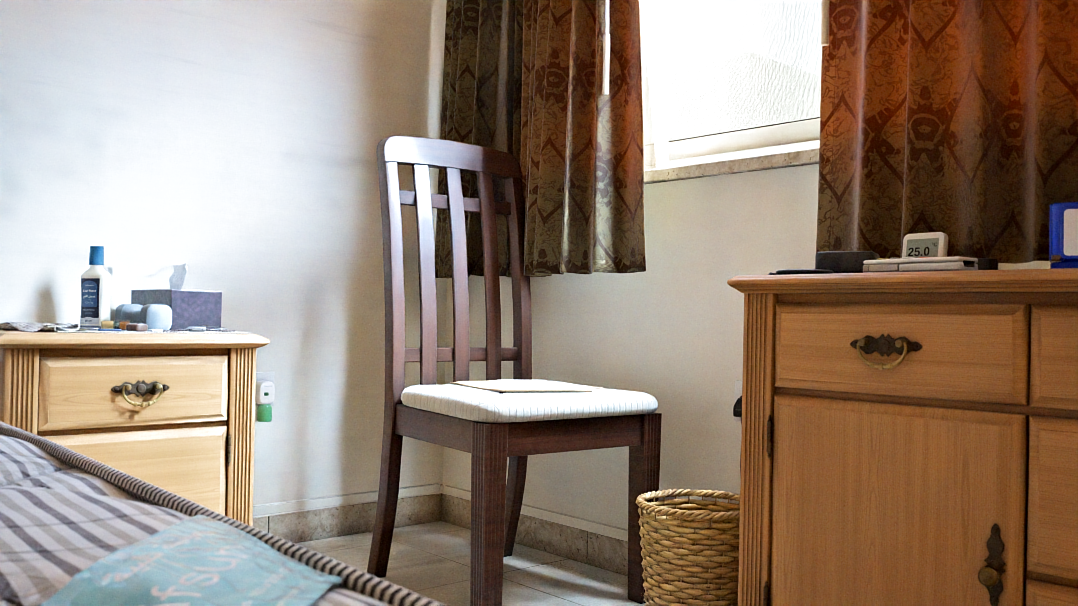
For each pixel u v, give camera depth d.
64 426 1.799
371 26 2.715
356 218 2.685
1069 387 1.224
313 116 2.594
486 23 2.555
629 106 2.244
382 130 2.741
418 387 2.115
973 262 1.358
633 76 2.232
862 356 1.432
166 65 2.326
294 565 0.461
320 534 2.591
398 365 2.182
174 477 1.935
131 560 0.443
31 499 0.604
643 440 2.067
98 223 2.221
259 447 2.491
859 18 1.784
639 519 1.876
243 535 0.523
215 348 2.011
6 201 2.090
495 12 2.582
